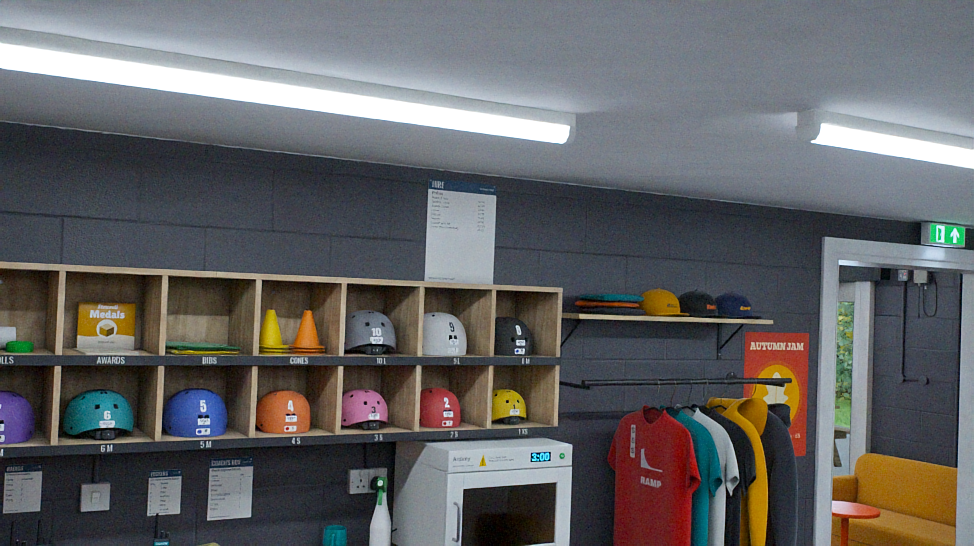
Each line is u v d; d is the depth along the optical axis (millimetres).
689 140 2892
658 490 3786
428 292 3714
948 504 6499
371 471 3576
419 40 1877
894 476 6897
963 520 5736
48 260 3070
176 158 3264
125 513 3182
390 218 3650
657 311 4042
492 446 3369
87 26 1867
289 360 3119
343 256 3557
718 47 1845
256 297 3072
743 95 2252
